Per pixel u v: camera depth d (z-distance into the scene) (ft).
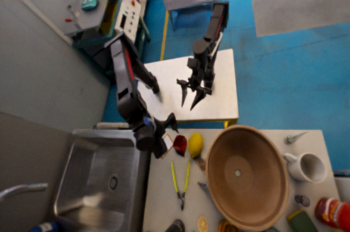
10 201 1.852
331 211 1.331
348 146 3.491
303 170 1.649
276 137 1.857
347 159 3.420
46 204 2.248
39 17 3.992
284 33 4.947
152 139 1.292
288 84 4.369
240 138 1.772
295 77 4.373
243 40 5.350
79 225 1.996
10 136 1.862
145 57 6.636
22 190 1.344
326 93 3.991
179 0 5.294
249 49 5.153
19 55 3.590
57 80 4.458
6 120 1.828
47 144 2.274
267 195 1.526
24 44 3.689
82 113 5.291
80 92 5.225
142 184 2.124
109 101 6.418
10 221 1.850
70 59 4.876
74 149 2.549
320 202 1.497
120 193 2.490
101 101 6.199
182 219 1.877
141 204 2.086
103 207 2.501
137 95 1.257
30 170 2.059
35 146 2.121
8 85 3.389
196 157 2.078
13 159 1.886
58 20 4.514
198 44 1.645
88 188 2.714
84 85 5.392
